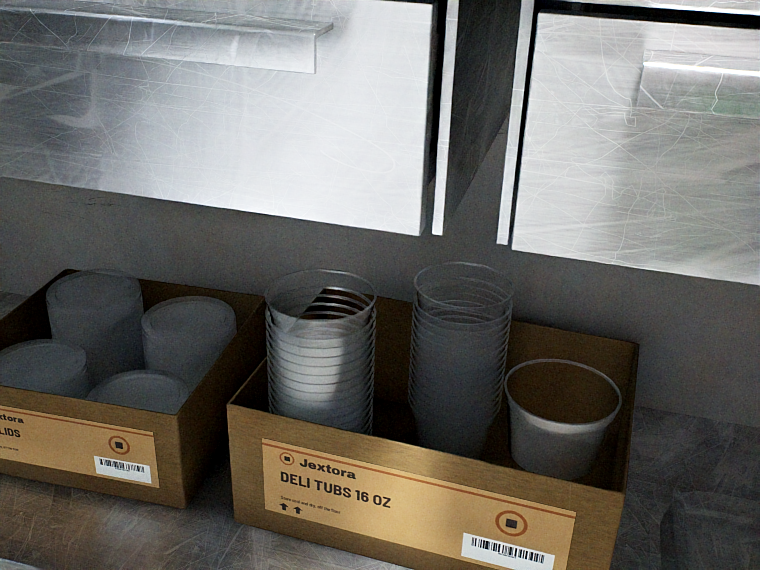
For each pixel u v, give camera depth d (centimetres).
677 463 104.7
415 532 85.4
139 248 132.8
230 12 51.7
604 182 49.9
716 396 116.5
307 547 90.2
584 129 48.9
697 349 114.2
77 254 136.9
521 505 79.6
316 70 48.6
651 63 43.2
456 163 57.3
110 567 86.9
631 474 102.5
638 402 120.3
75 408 91.5
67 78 57.0
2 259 141.8
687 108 43.6
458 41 51.0
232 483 90.7
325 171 54.7
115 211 130.9
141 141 57.6
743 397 115.5
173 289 115.4
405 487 83.2
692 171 48.2
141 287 116.5
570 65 47.5
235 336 103.4
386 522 86.0
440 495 82.2
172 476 92.8
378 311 108.3
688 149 47.8
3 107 59.5
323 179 55.0
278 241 125.1
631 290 113.1
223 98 54.4
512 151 52.5
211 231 127.6
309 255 124.7
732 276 50.3
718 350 113.4
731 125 46.6
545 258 114.5
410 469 82.0
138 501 95.7
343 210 55.6
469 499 81.3
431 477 81.6
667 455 106.0
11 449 96.6
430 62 49.8
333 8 49.8
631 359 100.1
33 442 95.3
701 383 116.3
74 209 133.0
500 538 82.2
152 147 57.5
